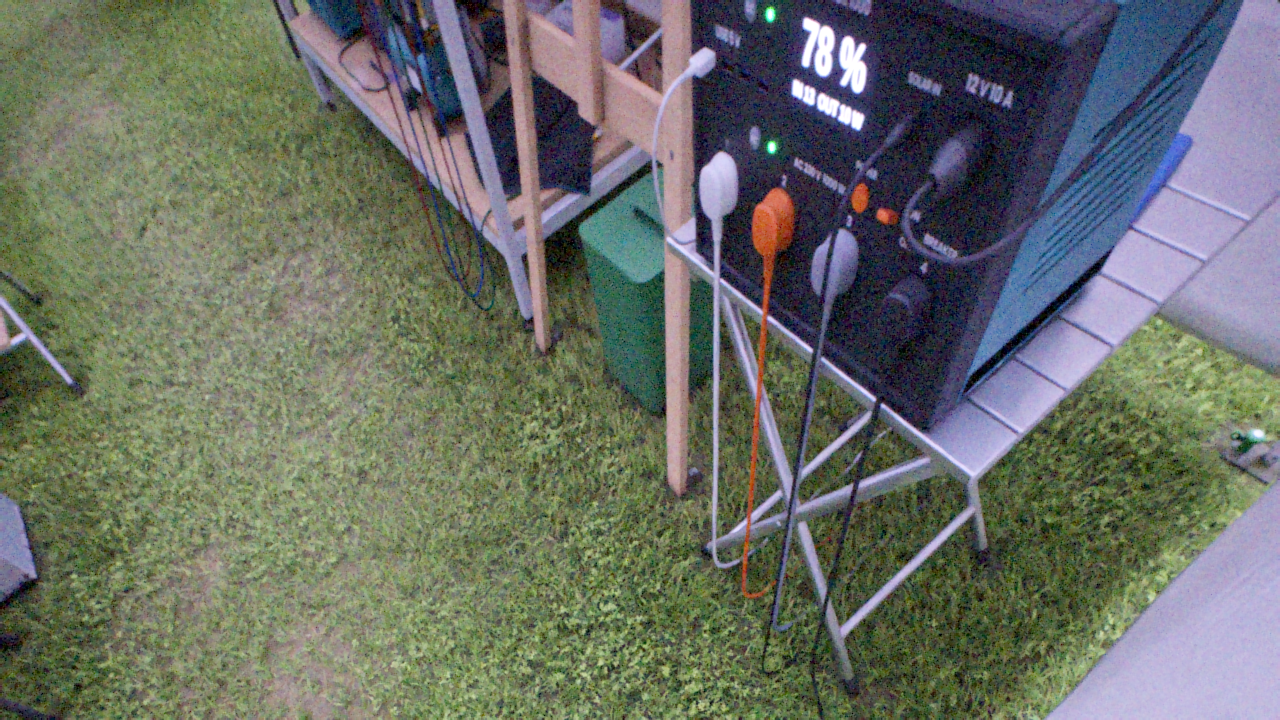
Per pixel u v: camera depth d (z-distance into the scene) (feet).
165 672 4.099
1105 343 1.780
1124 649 2.326
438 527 4.217
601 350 4.598
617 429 4.277
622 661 3.561
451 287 5.167
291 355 5.237
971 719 3.076
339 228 5.849
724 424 4.115
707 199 1.887
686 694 3.398
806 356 1.976
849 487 2.237
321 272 5.626
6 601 4.584
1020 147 1.186
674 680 3.442
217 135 6.868
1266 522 1.970
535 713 3.483
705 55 1.677
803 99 1.523
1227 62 2.803
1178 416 3.583
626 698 3.485
